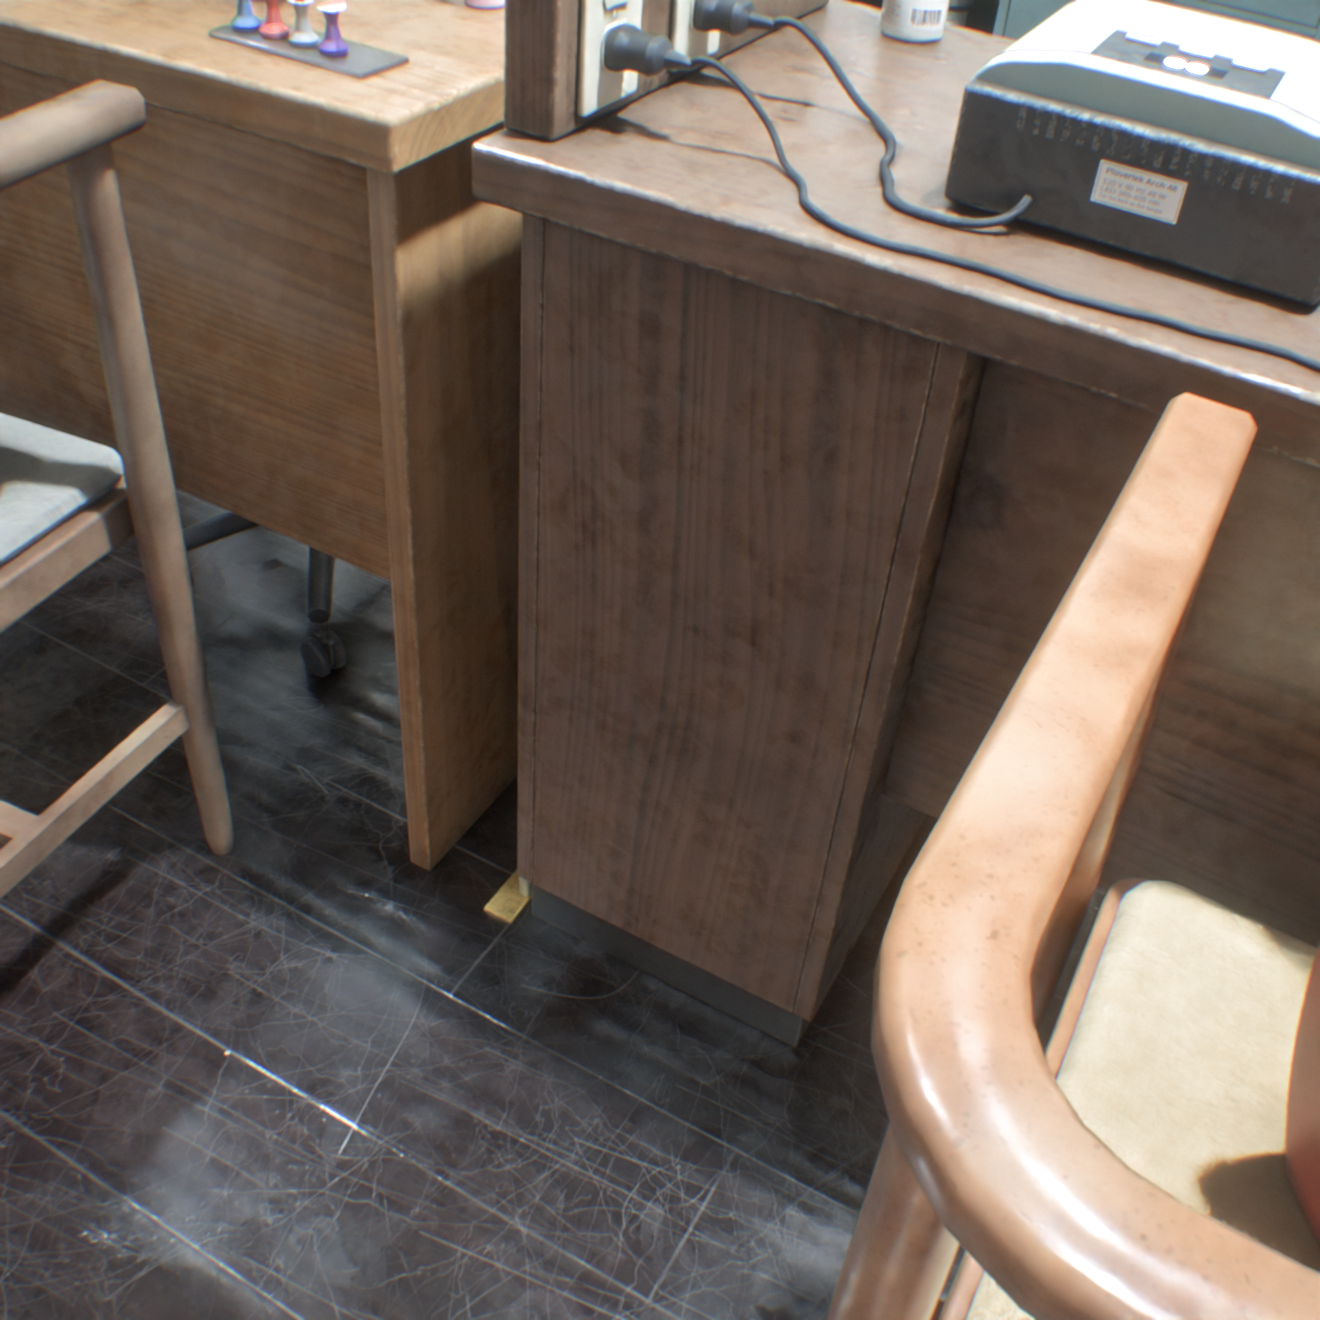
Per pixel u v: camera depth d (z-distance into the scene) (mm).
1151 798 955
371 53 951
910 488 856
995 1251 336
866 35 1094
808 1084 1219
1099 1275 322
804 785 1044
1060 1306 325
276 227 1074
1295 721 867
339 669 1593
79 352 1289
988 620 944
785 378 858
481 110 943
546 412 970
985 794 445
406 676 1217
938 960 392
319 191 1032
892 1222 421
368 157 886
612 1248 1088
